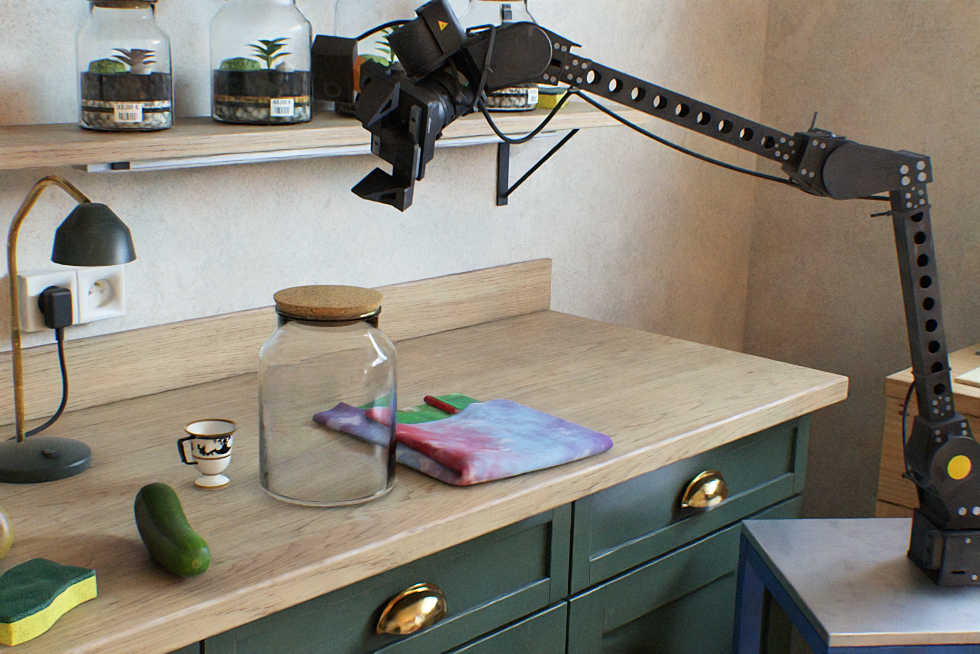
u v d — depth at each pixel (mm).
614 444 1694
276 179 1949
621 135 2509
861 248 2724
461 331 2241
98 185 1743
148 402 1805
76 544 1339
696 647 1964
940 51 2553
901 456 2137
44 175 1686
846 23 2672
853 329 2764
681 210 2692
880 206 2683
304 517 1427
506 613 1614
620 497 1756
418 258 2185
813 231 2791
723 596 1993
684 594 1899
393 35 1454
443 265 2230
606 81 1508
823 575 1717
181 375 1868
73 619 1181
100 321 1781
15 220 1494
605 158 2488
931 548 1690
